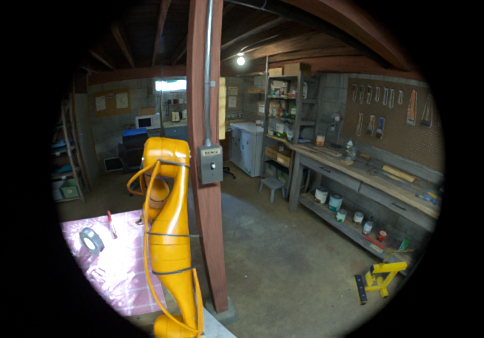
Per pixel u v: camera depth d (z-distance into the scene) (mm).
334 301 1169
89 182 2507
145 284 552
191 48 471
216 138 602
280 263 1613
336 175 1692
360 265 1493
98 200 2312
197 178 617
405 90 1358
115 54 2215
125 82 2963
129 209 2232
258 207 2505
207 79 501
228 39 1815
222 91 558
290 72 2231
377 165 1630
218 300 944
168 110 3368
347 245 1782
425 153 1289
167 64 3302
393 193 1136
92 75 2537
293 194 2313
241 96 4327
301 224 2168
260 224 2169
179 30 1734
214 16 449
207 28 442
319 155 1837
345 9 636
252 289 1340
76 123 2108
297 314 1100
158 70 3213
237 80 4129
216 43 488
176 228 338
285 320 1058
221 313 1021
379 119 1708
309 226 2129
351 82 1916
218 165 586
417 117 1309
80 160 2234
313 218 2276
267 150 2988
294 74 2175
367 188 1402
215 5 434
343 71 1995
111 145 3225
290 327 998
